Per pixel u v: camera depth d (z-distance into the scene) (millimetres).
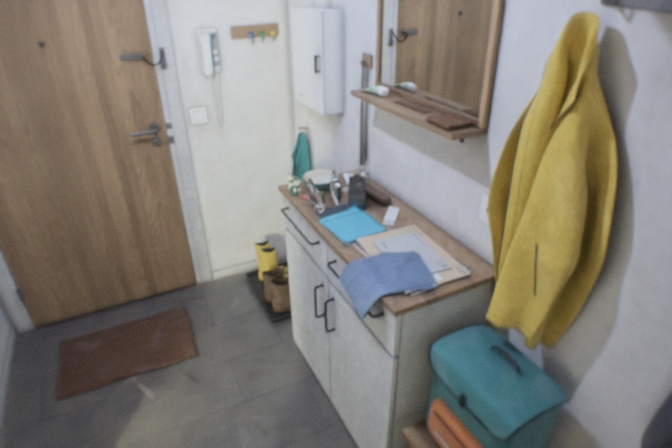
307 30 1996
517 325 1205
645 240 946
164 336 2491
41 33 1966
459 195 1484
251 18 2358
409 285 1297
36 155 2176
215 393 2158
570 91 981
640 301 986
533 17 1069
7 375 2206
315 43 1953
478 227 1435
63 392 2145
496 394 1112
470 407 1172
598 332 1108
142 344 2439
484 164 1345
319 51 1936
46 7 1932
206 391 2169
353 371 1670
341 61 1973
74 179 2306
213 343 2453
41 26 1955
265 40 2441
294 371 2275
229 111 2527
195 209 2683
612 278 1040
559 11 1002
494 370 1175
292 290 2175
